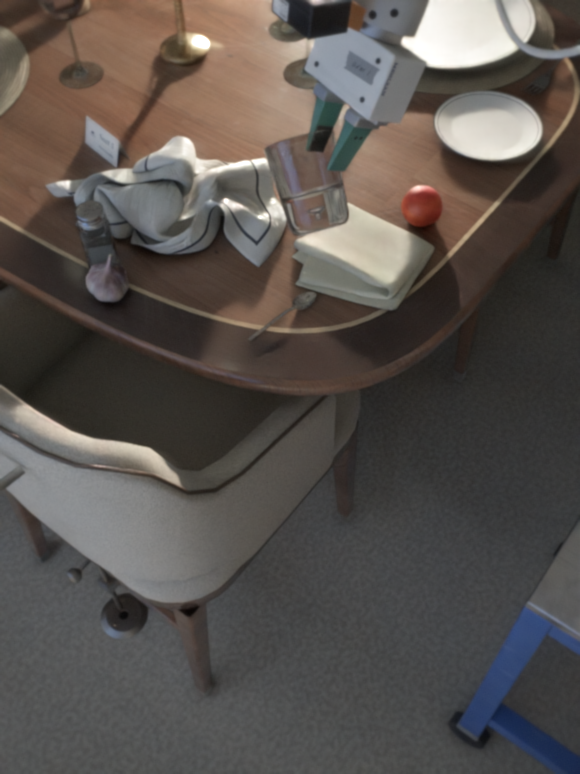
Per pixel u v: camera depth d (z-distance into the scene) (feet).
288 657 5.323
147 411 4.482
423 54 4.683
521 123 4.370
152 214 3.803
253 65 4.729
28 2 5.125
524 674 5.238
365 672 5.262
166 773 4.953
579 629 3.232
